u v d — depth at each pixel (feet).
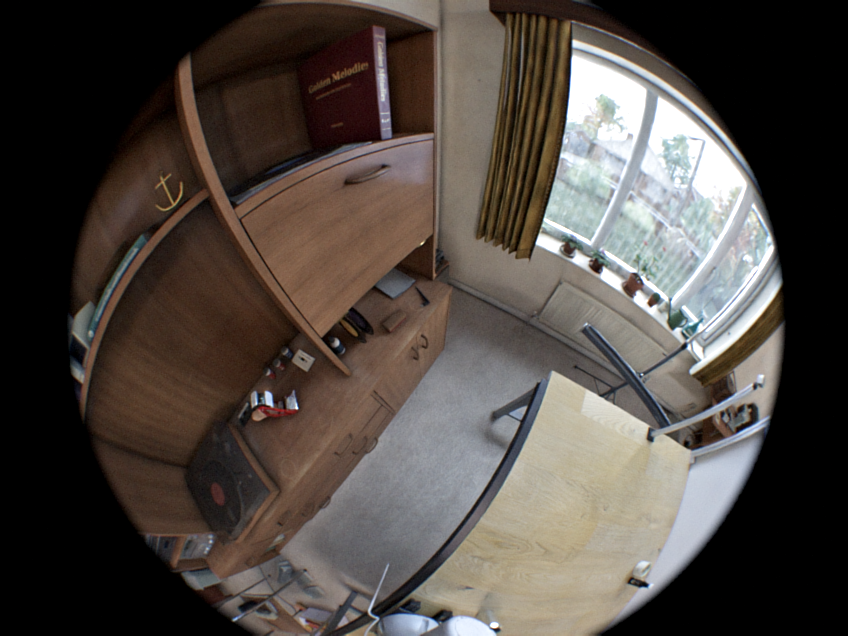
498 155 2.459
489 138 2.698
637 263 2.512
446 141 3.157
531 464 1.608
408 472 3.600
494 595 0.661
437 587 0.817
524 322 5.667
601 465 1.430
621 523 0.831
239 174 1.023
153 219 0.434
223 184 0.938
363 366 2.463
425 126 1.423
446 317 3.743
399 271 3.330
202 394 1.416
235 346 1.795
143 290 0.541
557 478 1.468
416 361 3.412
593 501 1.187
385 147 1.175
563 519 1.157
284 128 1.080
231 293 1.547
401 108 1.331
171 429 0.898
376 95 0.828
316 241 1.186
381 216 1.592
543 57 0.770
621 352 3.815
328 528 2.648
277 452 1.764
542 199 2.696
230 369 1.793
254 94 0.550
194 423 1.283
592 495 1.238
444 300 3.149
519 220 3.167
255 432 1.860
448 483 3.446
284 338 2.511
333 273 1.466
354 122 1.080
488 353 5.156
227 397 1.810
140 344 0.563
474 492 3.294
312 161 0.881
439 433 4.092
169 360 0.942
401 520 2.944
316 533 2.506
